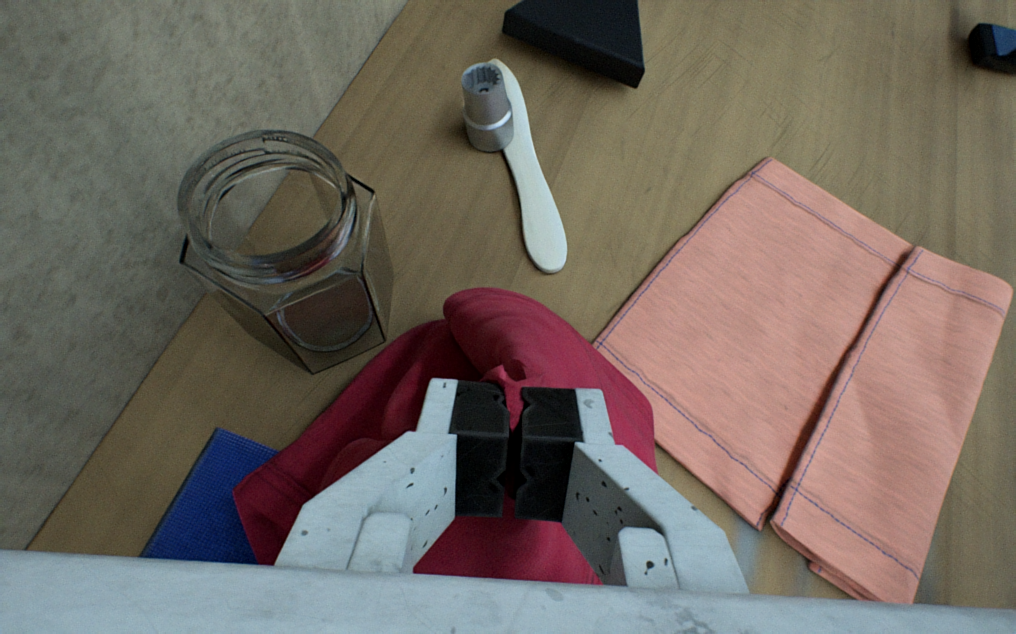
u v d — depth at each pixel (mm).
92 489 239
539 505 88
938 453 271
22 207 175
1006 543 273
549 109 356
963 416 282
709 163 352
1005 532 275
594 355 243
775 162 352
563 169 338
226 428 255
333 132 330
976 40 421
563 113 356
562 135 349
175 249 250
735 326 300
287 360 271
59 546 229
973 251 346
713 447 272
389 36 367
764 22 415
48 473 226
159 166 223
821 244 329
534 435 82
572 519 86
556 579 114
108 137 195
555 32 345
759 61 396
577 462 81
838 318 309
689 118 366
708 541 64
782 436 278
